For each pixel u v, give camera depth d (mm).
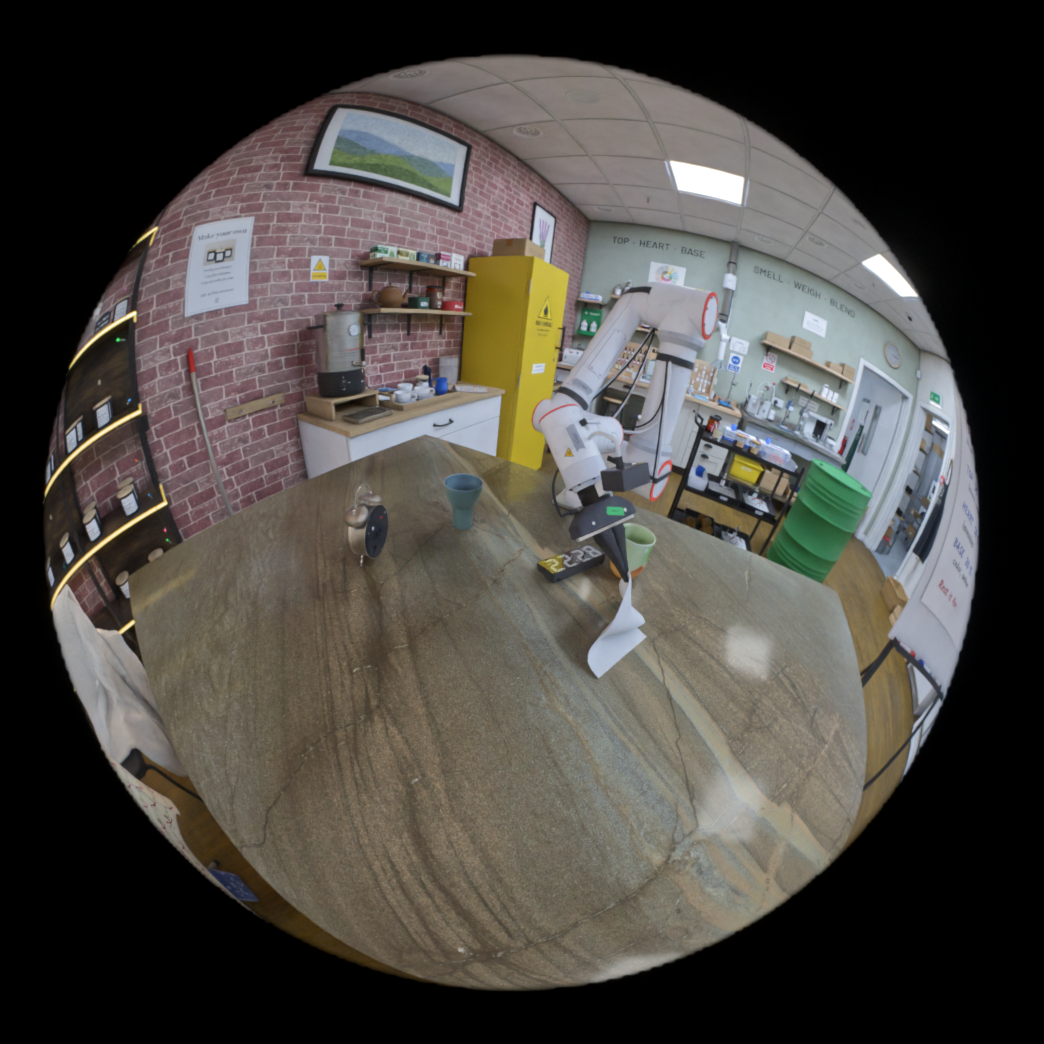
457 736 396
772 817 257
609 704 455
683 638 573
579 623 593
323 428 1286
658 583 706
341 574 626
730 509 2914
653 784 344
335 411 1419
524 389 2228
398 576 645
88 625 349
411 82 432
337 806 280
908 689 939
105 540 533
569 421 538
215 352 897
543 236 2413
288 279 1017
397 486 953
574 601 640
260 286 924
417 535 766
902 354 1534
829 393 2416
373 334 1573
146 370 639
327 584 597
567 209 2522
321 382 1256
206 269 657
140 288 405
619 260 3100
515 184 1797
